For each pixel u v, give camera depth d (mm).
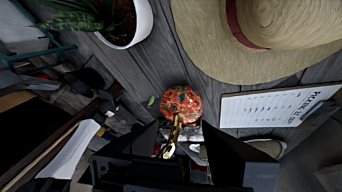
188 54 215
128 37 147
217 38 173
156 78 294
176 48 216
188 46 202
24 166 498
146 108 432
